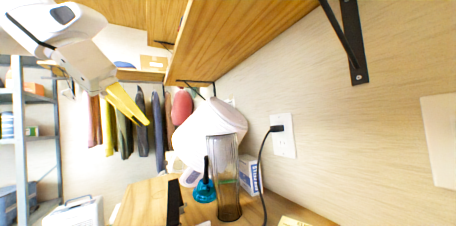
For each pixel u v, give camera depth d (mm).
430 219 185
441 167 171
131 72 1511
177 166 1145
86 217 1096
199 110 435
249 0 248
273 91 397
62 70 1292
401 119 200
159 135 1360
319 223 283
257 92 455
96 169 1506
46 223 992
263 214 326
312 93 305
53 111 1389
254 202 376
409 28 189
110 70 243
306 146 325
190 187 474
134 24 1737
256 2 254
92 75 227
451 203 171
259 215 324
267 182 444
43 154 1331
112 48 1672
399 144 204
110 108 1380
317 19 286
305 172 332
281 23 319
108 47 1654
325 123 287
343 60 254
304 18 308
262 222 301
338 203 277
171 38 1156
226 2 247
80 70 218
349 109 251
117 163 1598
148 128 1782
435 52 173
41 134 1336
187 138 418
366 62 224
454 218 170
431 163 178
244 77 508
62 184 1367
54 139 1375
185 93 1005
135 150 1693
